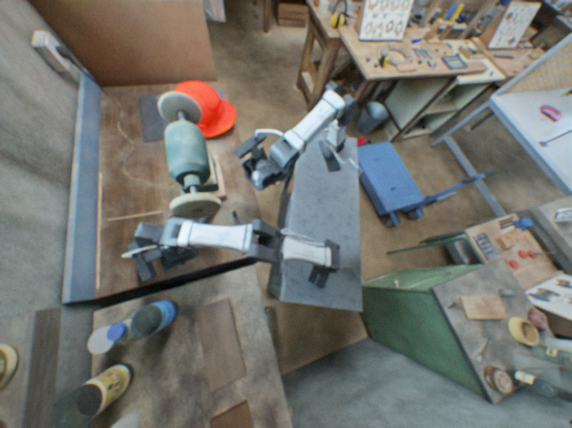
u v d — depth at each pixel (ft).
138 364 1.886
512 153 8.601
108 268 2.096
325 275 2.311
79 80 2.625
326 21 5.394
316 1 5.500
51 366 0.929
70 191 2.064
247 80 7.809
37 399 0.847
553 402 2.108
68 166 2.114
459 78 5.187
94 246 2.126
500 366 2.446
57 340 0.982
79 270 1.874
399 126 7.055
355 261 2.468
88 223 2.119
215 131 2.811
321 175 2.894
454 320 2.579
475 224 6.455
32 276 1.526
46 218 1.742
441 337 2.799
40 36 2.066
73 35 2.442
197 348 2.002
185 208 1.735
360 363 3.885
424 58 4.786
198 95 2.488
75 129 2.343
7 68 1.711
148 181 2.533
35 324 0.904
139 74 3.046
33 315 0.911
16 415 0.786
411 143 7.860
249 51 8.527
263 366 2.029
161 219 2.375
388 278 4.631
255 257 1.324
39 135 1.863
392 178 6.251
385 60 4.181
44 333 0.932
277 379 2.005
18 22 1.922
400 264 5.792
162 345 1.969
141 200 2.426
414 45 4.965
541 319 2.689
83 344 1.810
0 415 0.822
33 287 1.515
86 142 2.383
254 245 1.314
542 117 5.696
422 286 3.099
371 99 7.966
